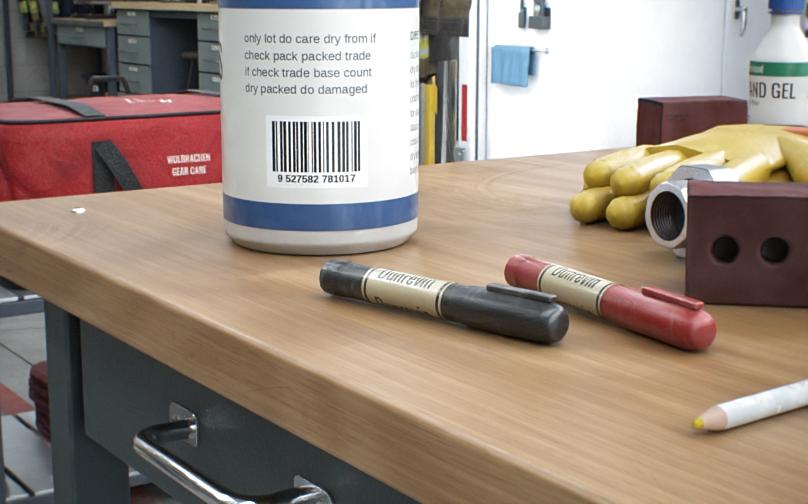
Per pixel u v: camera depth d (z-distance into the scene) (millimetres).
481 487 434
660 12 6269
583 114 6248
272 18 705
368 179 725
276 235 728
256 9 709
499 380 502
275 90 712
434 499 458
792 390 463
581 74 6229
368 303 623
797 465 413
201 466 722
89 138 2450
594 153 1179
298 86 708
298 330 574
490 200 921
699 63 6463
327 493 607
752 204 608
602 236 789
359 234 729
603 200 825
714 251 627
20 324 4085
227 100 738
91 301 705
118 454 822
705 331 535
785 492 391
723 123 1108
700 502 384
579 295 594
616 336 565
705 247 616
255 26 711
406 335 566
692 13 6383
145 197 934
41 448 2724
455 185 990
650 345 551
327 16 701
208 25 7457
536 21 6368
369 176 725
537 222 836
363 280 613
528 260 638
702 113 1103
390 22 718
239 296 637
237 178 738
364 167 723
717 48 6513
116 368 809
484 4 6725
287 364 534
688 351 542
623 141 6272
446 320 592
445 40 2783
